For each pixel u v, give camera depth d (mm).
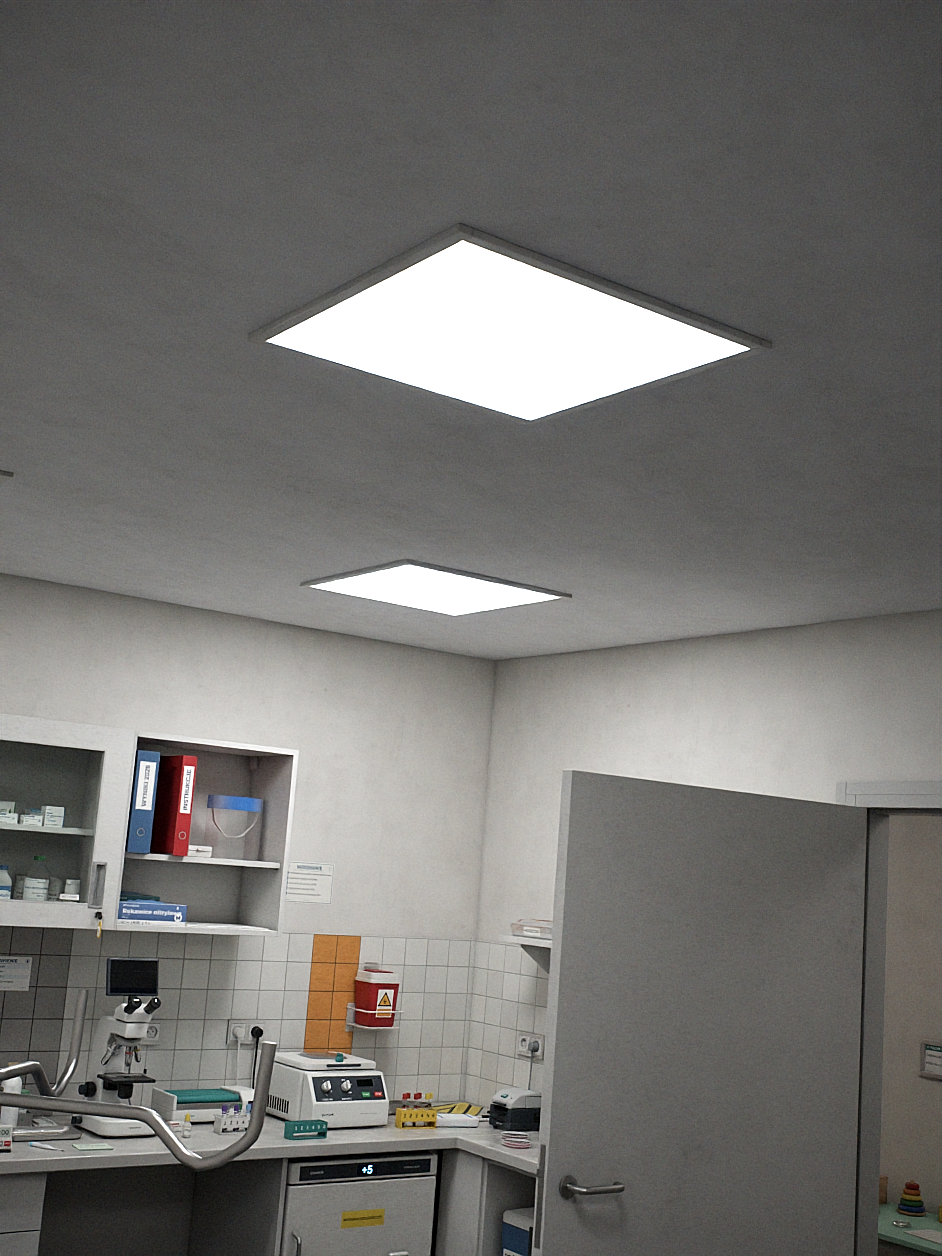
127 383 2726
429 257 2034
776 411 2611
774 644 4733
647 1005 3740
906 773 4245
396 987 5356
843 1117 4129
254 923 5043
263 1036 5164
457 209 1907
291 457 3146
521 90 1606
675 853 3842
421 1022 5566
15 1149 4168
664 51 1511
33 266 2202
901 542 3491
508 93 1614
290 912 5291
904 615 4337
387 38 1525
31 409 2936
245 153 1798
